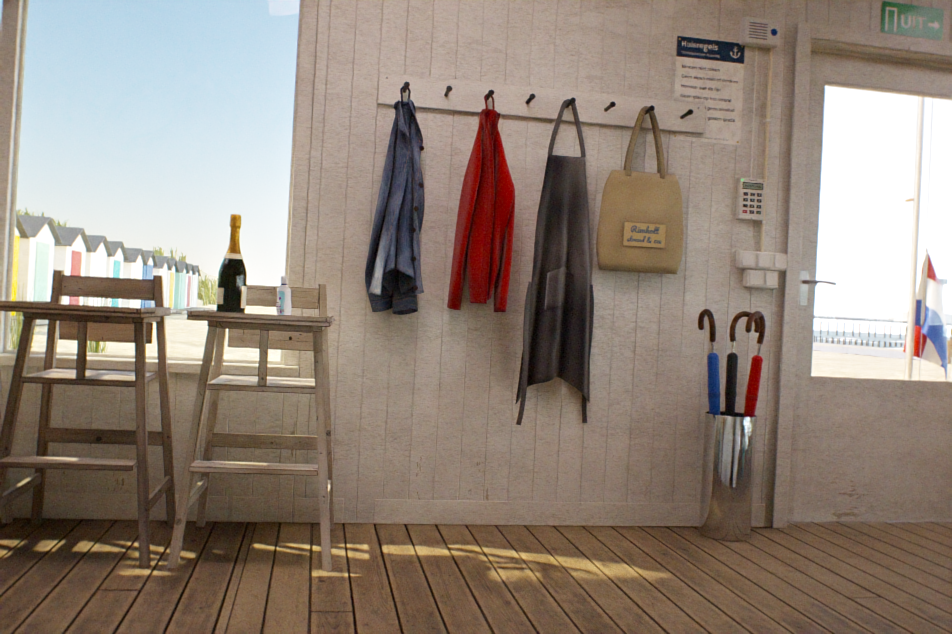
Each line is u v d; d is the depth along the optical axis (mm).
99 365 3204
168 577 2612
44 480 3121
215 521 3314
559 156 3463
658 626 2417
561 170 3463
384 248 3223
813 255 3781
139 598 2415
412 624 2338
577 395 3539
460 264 3335
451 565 2904
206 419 3296
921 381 3883
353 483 3391
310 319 2662
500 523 3484
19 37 3200
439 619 2387
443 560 2958
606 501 3565
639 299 3578
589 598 2630
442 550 3081
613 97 3529
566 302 3496
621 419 3572
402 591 2609
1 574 2540
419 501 3429
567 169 3468
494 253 3340
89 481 3226
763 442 3679
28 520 3159
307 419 3359
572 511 3534
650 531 3512
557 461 3530
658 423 3598
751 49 3650
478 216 3331
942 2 3802
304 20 3353
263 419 3331
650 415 3592
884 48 3742
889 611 2629
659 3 3579
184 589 2532
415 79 3393
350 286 3380
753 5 3650
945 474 3905
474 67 3452
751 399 3424
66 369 3031
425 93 3400
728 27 3631
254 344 3138
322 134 3356
